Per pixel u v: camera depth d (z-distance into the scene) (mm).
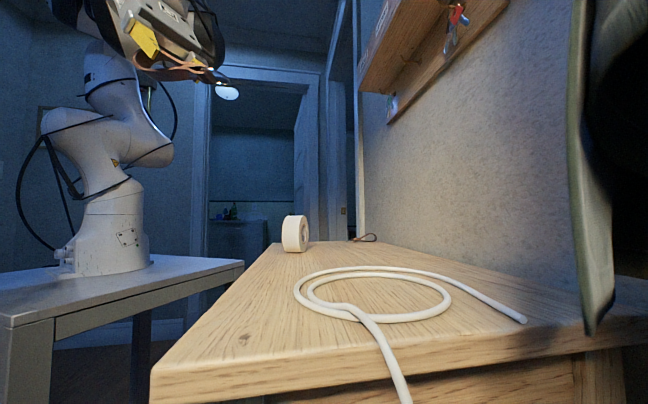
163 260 709
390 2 447
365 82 642
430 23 450
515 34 298
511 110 303
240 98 2910
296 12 1710
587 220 84
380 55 537
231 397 117
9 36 1527
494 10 316
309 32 1894
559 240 248
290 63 1971
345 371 127
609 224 98
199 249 1735
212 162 3693
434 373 163
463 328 148
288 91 2059
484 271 304
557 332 152
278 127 3834
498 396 170
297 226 469
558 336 152
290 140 3932
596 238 89
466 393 166
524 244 286
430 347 136
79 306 357
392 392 157
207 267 596
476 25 347
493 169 331
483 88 348
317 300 187
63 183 1629
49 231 1595
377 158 796
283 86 1981
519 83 292
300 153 2327
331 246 603
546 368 179
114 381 1234
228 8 1673
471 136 372
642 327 165
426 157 499
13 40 1549
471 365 141
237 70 1874
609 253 96
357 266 318
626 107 89
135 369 783
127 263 552
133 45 360
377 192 796
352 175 4079
